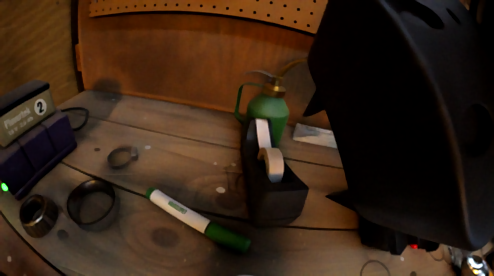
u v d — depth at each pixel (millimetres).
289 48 332
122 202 187
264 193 176
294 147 361
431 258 157
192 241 172
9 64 153
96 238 138
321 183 285
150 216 184
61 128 189
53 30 252
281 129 320
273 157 220
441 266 138
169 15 306
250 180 220
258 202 183
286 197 177
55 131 178
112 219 159
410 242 69
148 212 187
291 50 334
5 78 153
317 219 223
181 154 283
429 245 63
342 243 193
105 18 299
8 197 105
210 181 250
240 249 164
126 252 140
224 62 360
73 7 280
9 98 104
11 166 102
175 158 273
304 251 182
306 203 245
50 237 110
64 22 277
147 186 217
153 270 134
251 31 320
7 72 154
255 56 348
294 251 181
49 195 149
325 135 373
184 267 146
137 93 414
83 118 302
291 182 196
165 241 164
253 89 390
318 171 310
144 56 358
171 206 186
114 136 281
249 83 316
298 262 169
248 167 238
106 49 346
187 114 392
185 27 321
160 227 176
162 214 191
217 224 181
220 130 363
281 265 165
